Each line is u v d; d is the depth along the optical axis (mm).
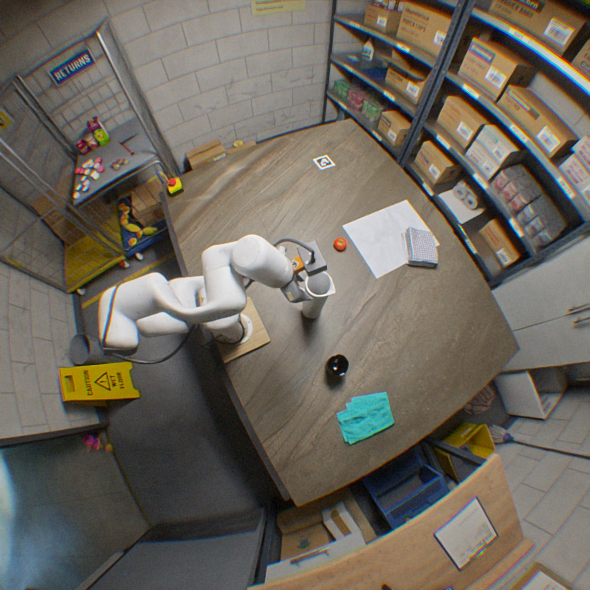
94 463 1371
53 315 1399
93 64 840
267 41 1275
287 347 960
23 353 984
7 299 975
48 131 975
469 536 524
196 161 1735
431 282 1032
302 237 1109
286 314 1001
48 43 574
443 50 760
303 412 880
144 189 1656
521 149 850
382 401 855
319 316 996
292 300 573
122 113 1287
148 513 1264
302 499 765
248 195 1193
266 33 1209
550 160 633
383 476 1192
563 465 644
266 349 958
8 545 863
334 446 834
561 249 807
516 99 637
